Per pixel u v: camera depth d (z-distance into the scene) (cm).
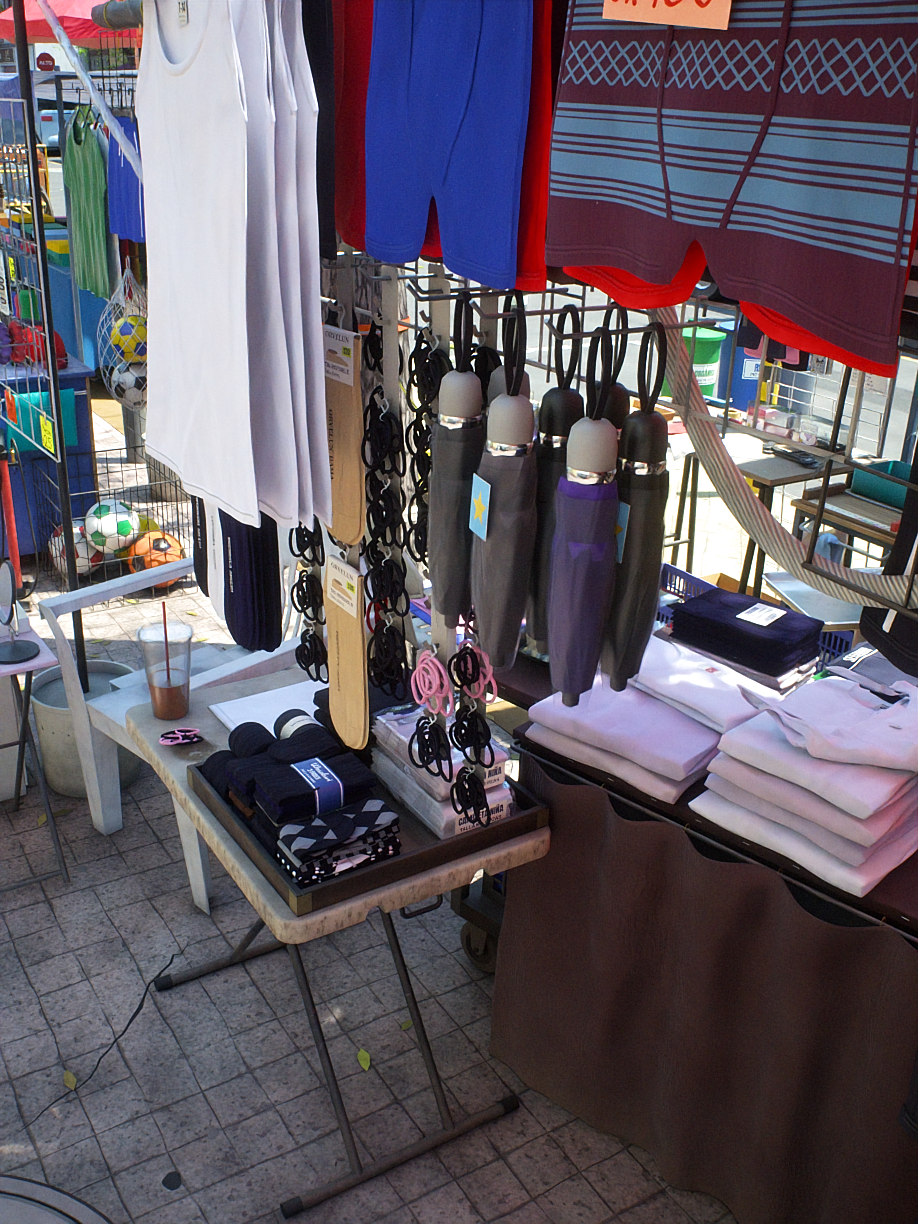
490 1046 231.3
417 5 106.5
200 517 192.5
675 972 191.8
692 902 181.6
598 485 97.8
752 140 77.8
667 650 212.2
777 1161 186.6
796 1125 182.3
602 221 91.5
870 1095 168.3
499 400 104.0
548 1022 215.9
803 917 165.0
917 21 66.8
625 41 86.0
